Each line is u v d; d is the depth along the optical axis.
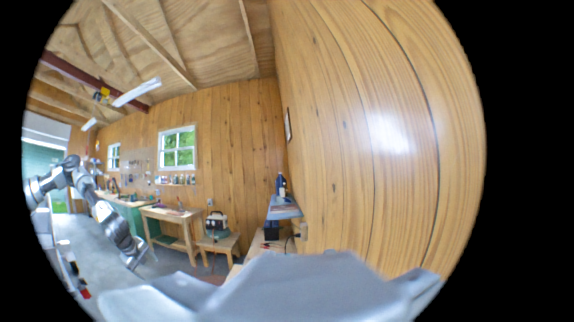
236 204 2.151
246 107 2.324
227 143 2.294
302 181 0.963
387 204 0.146
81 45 0.824
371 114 0.186
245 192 2.155
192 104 2.503
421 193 0.079
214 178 2.255
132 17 0.703
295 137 1.150
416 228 0.074
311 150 0.662
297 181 1.214
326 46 0.289
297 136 1.045
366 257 0.167
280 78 1.735
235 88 2.404
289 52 0.806
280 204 1.315
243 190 2.163
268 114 2.253
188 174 2.336
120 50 1.460
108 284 0.502
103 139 3.049
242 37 1.807
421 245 0.054
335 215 0.367
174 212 1.783
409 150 0.106
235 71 2.313
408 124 0.103
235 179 2.203
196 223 2.207
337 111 0.328
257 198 2.117
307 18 0.336
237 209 2.139
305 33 0.410
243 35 1.779
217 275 1.409
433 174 0.063
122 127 2.857
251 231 2.060
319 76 0.406
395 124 0.130
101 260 0.831
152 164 2.468
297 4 0.362
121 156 2.699
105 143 2.990
